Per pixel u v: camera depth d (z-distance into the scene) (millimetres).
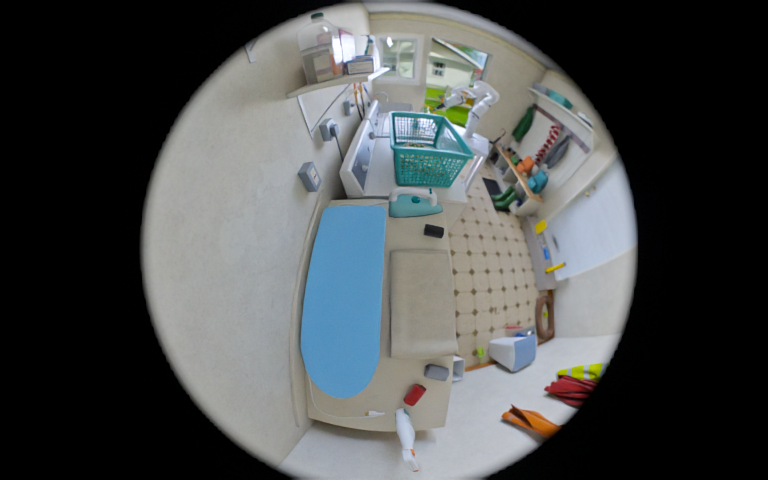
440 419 338
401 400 391
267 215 334
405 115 756
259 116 197
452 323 474
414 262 577
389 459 190
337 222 594
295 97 289
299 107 334
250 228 274
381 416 356
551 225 1407
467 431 296
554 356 619
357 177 674
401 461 177
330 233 574
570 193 931
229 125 127
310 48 129
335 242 558
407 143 870
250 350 223
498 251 1614
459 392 695
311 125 449
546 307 1243
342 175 620
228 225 204
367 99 1289
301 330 428
